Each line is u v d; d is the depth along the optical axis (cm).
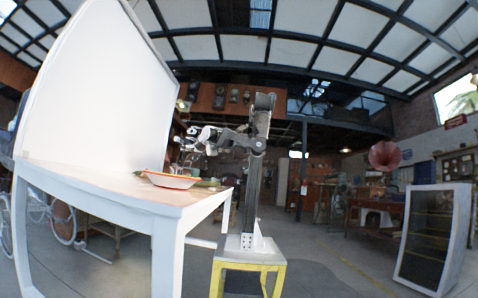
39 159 44.4
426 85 250.1
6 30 142.5
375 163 187.6
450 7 77.2
